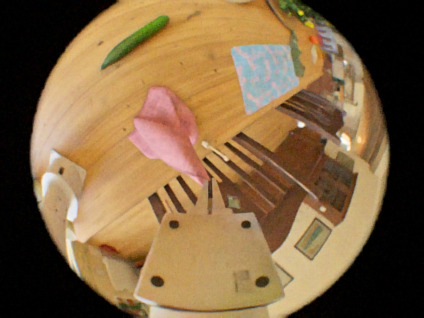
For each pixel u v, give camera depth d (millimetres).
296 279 881
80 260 486
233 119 418
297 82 557
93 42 102
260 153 415
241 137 475
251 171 2185
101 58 142
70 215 154
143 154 304
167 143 204
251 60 343
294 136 2303
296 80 543
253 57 341
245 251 50
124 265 1240
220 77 323
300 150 2022
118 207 315
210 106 351
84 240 253
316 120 497
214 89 332
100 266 805
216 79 320
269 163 399
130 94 225
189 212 93
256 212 304
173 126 301
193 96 311
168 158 204
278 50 380
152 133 224
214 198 118
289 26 310
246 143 455
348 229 938
